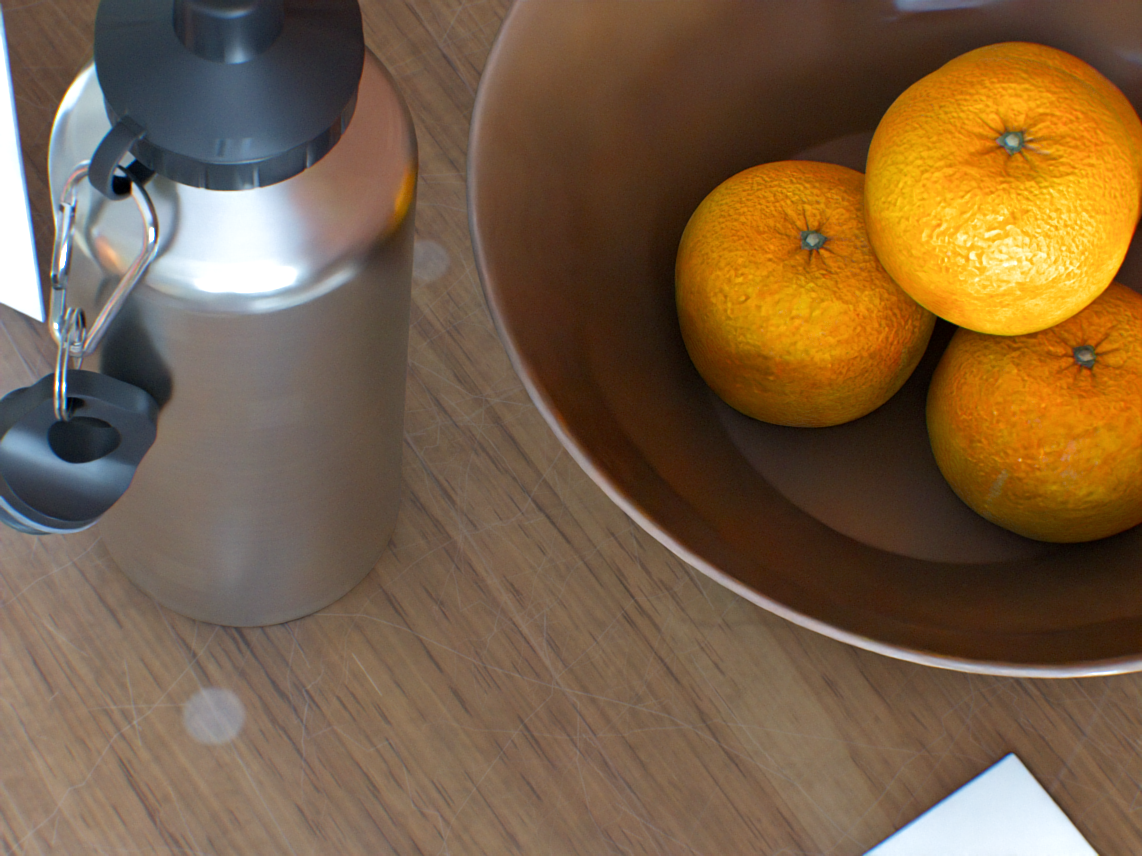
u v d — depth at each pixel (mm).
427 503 722
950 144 658
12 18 781
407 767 690
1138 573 691
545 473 729
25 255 713
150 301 578
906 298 692
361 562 700
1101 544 708
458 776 690
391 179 584
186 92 548
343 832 681
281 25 552
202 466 632
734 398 705
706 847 686
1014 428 677
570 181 711
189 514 653
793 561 682
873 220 671
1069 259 657
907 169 660
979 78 668
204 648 700
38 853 673
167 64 549
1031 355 682
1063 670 624
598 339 701
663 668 706
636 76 731
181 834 678
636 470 667
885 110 764
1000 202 652
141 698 693
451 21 791
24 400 607
